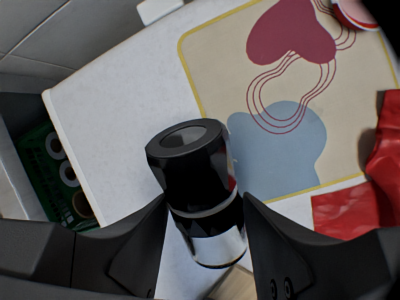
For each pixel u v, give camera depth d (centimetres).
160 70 24.9
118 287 7.4
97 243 6.0
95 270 5.9
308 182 23.1
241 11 20.9
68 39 34.1
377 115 19.6
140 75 25.6
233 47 22.0
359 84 19.5
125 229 8.6
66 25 30.4
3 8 21.6
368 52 18.5
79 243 5.1
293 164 23.1
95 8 29.6
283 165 23.4
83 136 29.6
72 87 28.3
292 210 24.5
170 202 12.5
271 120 22.7
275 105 22.2
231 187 12.1
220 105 23.7
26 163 62.0
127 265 7.9
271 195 24.5
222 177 11.2
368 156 20.7
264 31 20.8
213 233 12.6
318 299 5.2
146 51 24.8
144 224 9.8
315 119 21.5
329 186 22.8
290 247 6.9
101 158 29.6
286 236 7.5
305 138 22.2
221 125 11.6
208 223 12.3
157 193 28.6
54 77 44.9
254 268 11.8
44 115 65.5
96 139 29.2
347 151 21.3
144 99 26.2
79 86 28.0
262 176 24.3
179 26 23.2
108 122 28.1
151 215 10.9
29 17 25.3
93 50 41.3
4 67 33.0
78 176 31.3
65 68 43.4
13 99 45.6
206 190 11.1
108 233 7.9
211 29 22.1
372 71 18.8
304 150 22.5
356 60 19.1
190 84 24.0
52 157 63.3
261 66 21.7
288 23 20.1
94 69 27.0
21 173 30.6
